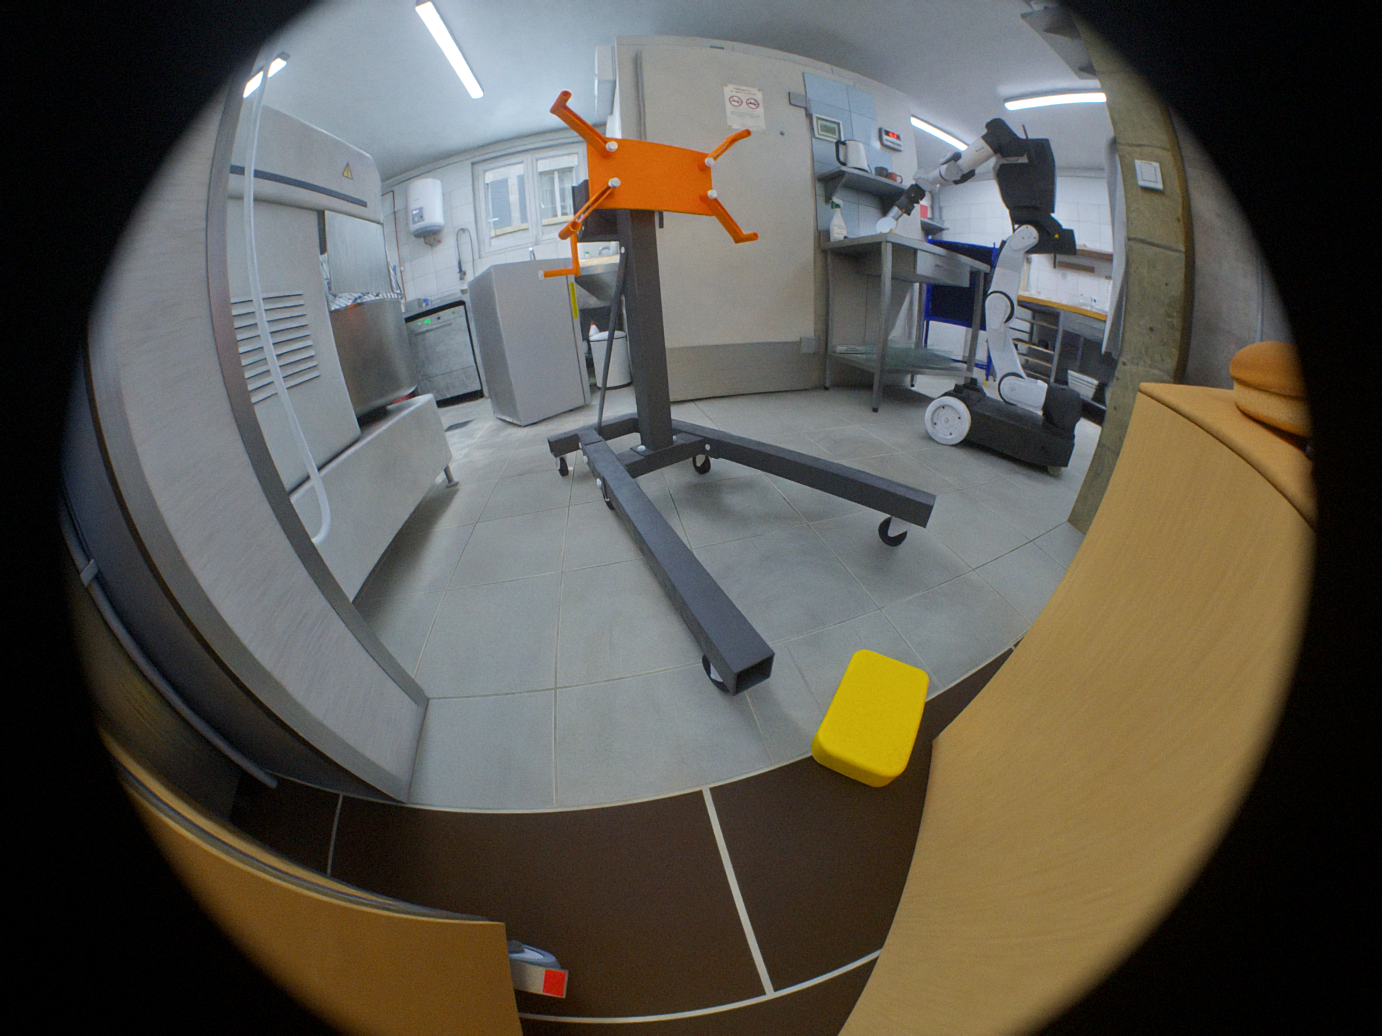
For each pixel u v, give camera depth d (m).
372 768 0.280
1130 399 0.457
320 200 0.325
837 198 1.463
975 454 1.173
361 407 0.724
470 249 2.448
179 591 0.090
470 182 2.084
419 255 2.307
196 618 0.105
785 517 0.894
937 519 0.830
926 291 2.196
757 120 1.122
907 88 1.137
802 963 0.165
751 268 1.566
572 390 1.878
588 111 1.791
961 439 1.186
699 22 0.808
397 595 0.700
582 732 0.451
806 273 1.623
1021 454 1.029
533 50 0.863
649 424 0.898
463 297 2.180
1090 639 0.144
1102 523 0.158
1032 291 2.154
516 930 0.196
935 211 2.908
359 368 0.687
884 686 0.421
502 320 1.441
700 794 0.370
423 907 0.126
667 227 1.386
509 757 0.407
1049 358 2.323
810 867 0.270
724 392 1.889
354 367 0.672
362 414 0.743
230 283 0.186
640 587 0.715
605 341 2.130
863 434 1.367
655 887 0.266
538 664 0.556
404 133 1.202
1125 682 0.093
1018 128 0.980
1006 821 0.143
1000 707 0.243
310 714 0.219
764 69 0.933
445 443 1.126
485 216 2.357
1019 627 0.499
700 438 1.010
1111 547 0.143
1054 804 0.104
